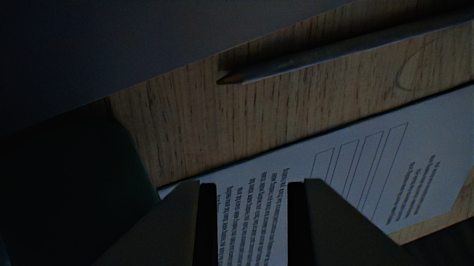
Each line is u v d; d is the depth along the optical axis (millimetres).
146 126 632
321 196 147
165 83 601
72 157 582
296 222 141
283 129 699
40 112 531
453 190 898
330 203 144
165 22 508
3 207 591
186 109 633
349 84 682
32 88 511
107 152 590
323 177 778
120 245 132
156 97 610
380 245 131
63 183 576
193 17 513
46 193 576
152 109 619
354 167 784
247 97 648
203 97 629
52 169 580
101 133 596
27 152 586
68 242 564
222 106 645
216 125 662
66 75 513
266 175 740
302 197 148
